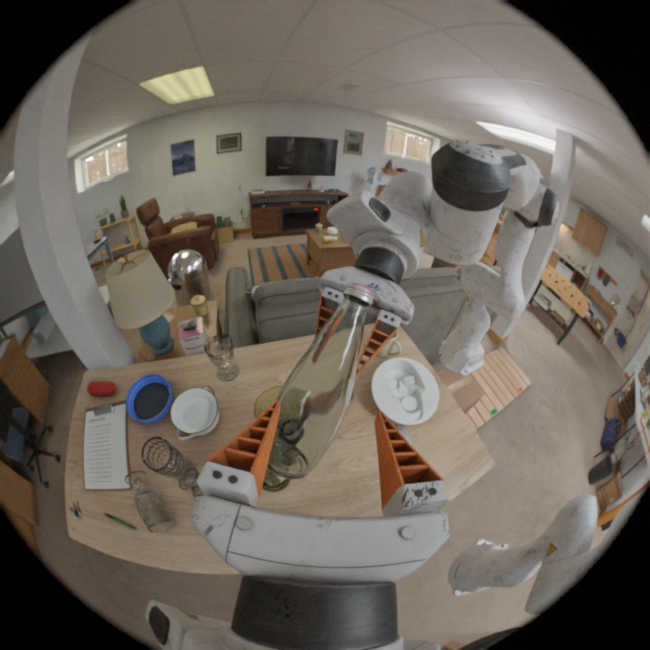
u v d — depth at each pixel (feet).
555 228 3.535
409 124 10.157
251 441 0.349
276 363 2.504
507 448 3.646
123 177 7.428
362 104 7.784
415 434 1.908
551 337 6.892
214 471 0.263
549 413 4.120
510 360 5.700
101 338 2.084
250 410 2.040
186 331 2.880
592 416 3.431
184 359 2.415
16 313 2.154
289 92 6.425
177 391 2.080
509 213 1.477
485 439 3.946
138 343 5.554
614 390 3.818
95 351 2.033
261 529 0.188
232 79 4.211
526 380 5.042
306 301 3.106
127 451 1.429
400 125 10.149
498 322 6.309
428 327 4.103
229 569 0.869
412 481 0.324
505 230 1.591
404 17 0.899
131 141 6.358
